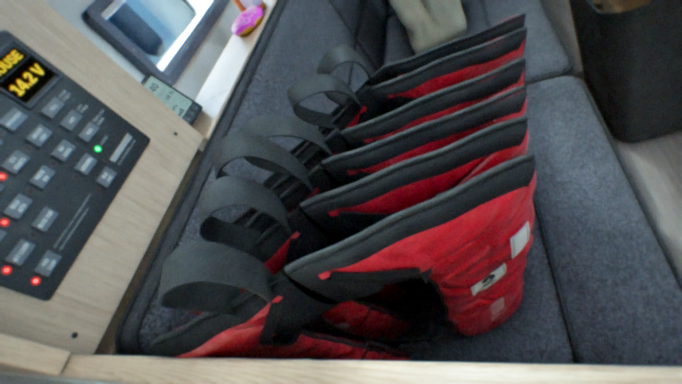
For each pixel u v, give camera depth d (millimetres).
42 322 380
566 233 599
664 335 464
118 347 423
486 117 274
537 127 755
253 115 665
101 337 423
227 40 1364
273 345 276
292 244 246
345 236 263
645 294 499
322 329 393
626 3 824
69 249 415
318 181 264
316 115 344
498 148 249
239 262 178
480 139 246
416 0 1040
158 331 422
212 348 254
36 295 379
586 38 988
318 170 256
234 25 966
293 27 877
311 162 301
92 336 415
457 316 421
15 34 424
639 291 504
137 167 513
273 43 797
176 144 579
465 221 222
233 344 252
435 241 221
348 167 258
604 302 516
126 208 485
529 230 283
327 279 207
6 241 369
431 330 485
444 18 1065
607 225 574
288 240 245
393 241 208
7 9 424
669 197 938
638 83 893
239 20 987
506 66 298
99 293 432
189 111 758
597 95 1104
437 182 246
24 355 342
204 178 548
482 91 296
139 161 518
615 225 569
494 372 154
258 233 261
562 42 892
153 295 438
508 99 275
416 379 170
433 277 291
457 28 1082
